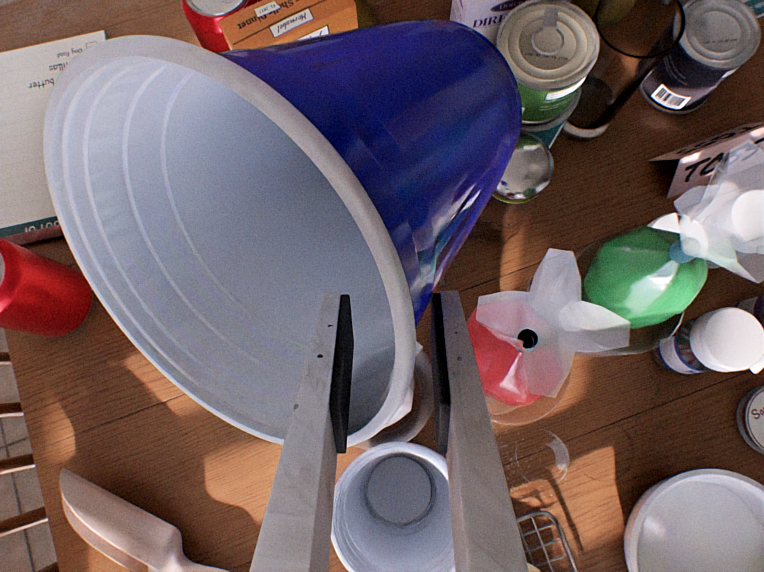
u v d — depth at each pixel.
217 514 0.483
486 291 0.512
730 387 0.487
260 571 0.082
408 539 0.444
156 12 0.585
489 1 0.428
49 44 0.574
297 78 0.102
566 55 0.382
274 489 0.092
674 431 0.481
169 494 0.488
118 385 0.509
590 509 0.472
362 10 0.522
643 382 0.490
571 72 0.379
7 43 0.585
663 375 0.491
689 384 0.489
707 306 0.501
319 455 0.097
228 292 0.165
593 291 0.338
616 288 0.320
